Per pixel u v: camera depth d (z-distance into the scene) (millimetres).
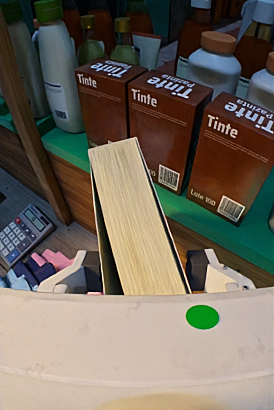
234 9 4997
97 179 133
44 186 480
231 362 59
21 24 290
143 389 56
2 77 283
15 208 622
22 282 453
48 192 490
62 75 302
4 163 648
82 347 67
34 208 591
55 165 431
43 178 451
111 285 141
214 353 63
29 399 50
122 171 134
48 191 486
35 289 451
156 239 124
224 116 197
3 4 256
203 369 58
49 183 460
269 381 53
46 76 313
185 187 314
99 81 249
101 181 132
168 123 237
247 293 87
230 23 4695
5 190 660
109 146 138
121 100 252
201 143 233
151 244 124
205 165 249
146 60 356
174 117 228
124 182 132
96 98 272
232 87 276
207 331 71
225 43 235
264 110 206
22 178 628
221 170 240
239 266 305
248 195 238
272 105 248
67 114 353
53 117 385
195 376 56
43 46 273
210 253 130
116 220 127
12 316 76
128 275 120
